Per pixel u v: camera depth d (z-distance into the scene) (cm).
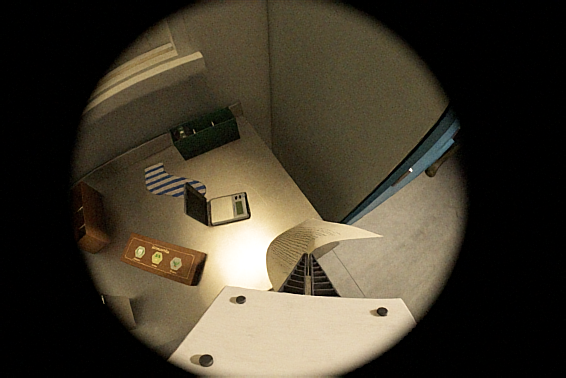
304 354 6.5
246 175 49.6
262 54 49.6
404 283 106.4
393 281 107.7
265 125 74.6
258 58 50.1
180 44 36.9
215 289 36.1
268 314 9.0
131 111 43.0
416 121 23.7
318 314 8.8
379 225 126.7
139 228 42.9
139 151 51.2
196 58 39.4
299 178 75.0
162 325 32.4
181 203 46.0
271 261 37.2
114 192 48.4
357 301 9.6
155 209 45.4
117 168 51.0
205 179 49.4
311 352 6.6
